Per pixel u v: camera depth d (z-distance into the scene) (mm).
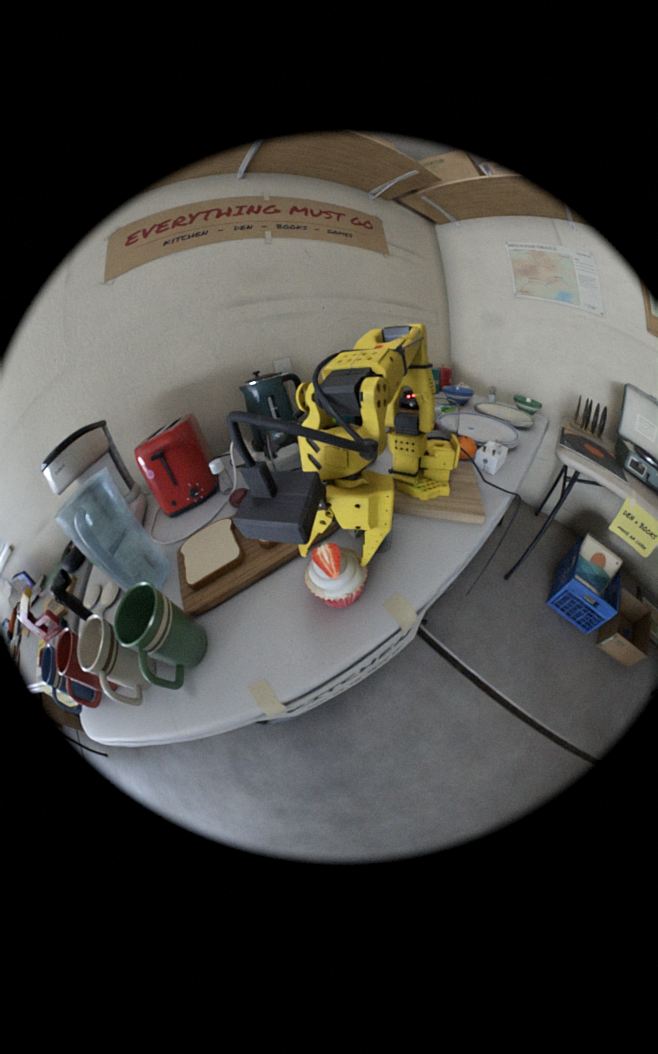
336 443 76
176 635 137
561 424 632
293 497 94
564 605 590
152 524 382
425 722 436
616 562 402
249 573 246
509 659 533
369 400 114
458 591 870
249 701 131
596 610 373
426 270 729
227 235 248
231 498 367
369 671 235
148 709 84
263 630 200
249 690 141
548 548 890
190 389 537
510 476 358
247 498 97
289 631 198
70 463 172
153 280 221
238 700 130
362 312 734
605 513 638
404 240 545
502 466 390
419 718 456
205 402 593
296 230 349
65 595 85
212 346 507
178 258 218
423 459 310
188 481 385
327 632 195
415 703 512
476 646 637
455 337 1096
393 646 223
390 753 352
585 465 360
